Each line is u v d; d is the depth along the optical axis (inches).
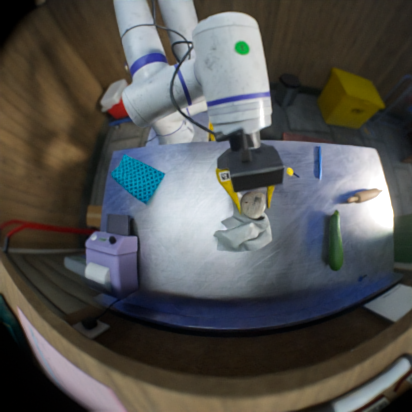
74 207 42.46
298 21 33.00
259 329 11.38
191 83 9.22
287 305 14.08
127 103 8.24
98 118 54.91
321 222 17.11
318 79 59.59
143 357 5.93
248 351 8.48
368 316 8.56
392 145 63.23
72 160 41.69
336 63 47.79
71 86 32.84
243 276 15.38
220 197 18.11
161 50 8.50
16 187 15.26
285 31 38.28
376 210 17.33
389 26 18.78
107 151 60.44
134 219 17.14
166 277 15.13
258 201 12.59
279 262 15.81
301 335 9.67
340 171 19.18
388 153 61.20
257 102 6.90
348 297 13.19
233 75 6.00
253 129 7.63
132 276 13.40
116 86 48.30
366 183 18.64
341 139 62.28
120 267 11.79
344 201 17.86
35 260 13.38
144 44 7.32
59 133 32.94
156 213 17.45
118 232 15.40
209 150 19.95
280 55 49.79
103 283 9.74
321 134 62.66
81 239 43.75
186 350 8.21
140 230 16.75
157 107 9.42
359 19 23.36
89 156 52.10
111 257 11.53
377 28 22.91
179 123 23.97
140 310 12.62
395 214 50.60
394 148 62.64
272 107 66.74
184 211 17.58
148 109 9.17
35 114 19.67
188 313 13.76
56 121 30.26
